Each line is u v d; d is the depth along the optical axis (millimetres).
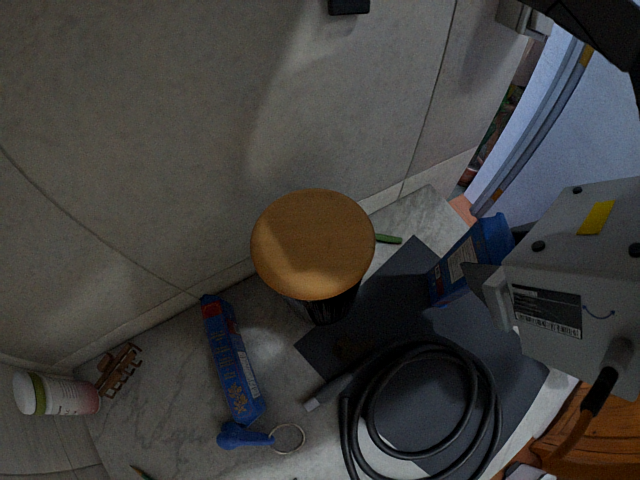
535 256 67
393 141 182
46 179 60
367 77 118
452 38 111
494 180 1015
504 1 82
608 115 330
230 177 131
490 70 154
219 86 85
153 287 168
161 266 155
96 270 117
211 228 156
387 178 227
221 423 170
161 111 79
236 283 240
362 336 206
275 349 203
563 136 549
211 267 193
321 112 126
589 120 413
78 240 94
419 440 157
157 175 102
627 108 241
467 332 200
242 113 103
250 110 104
